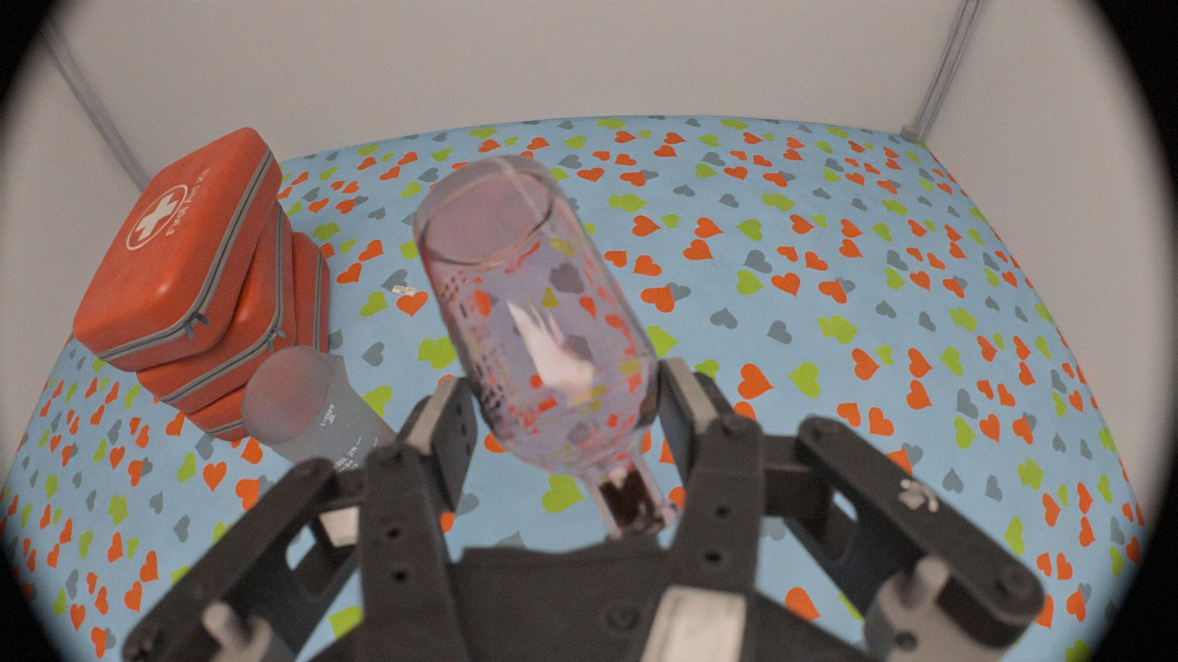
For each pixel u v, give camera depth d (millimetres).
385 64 651
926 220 594
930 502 53
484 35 629
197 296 265
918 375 432
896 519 53
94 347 243
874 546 57
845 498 65
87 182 565
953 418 395
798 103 733
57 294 509
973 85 554
